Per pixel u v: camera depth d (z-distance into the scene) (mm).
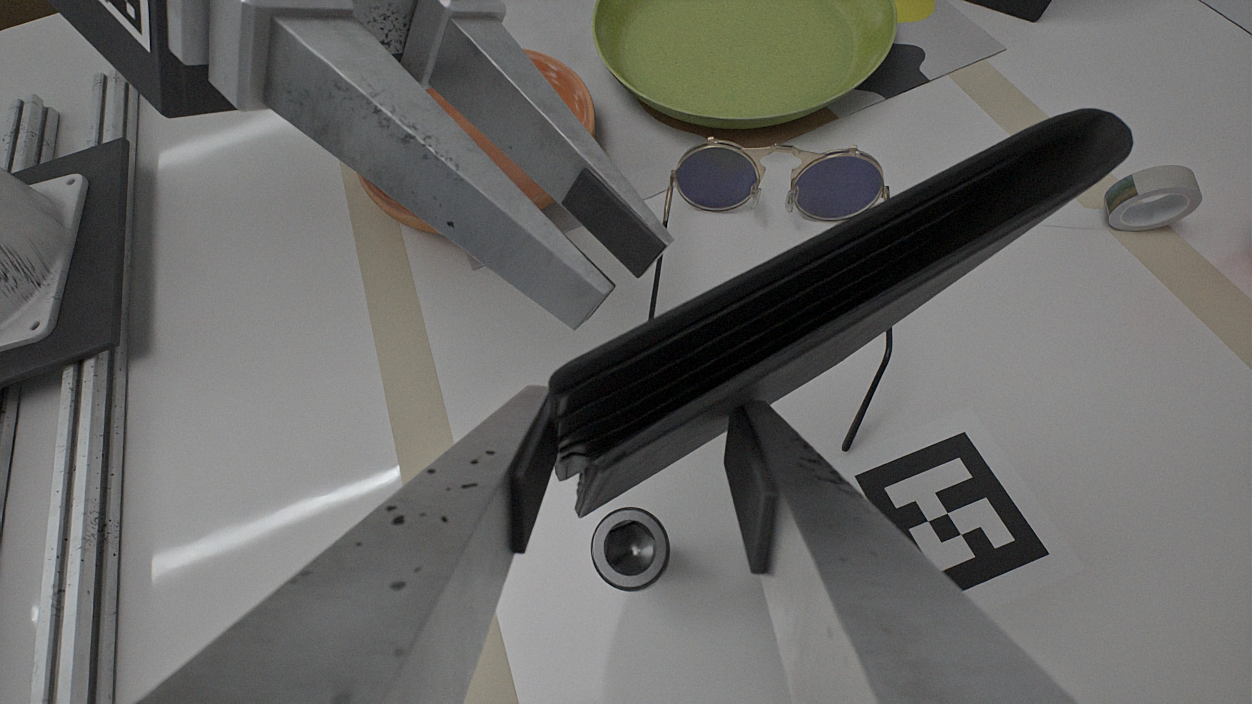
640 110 379
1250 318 277
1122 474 250
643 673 233
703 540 254
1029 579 235
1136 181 284
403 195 125
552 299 128
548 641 242
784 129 359
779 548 71
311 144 397
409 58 161
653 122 373
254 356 321
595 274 124
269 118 414
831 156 288
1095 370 273
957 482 255
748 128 352
